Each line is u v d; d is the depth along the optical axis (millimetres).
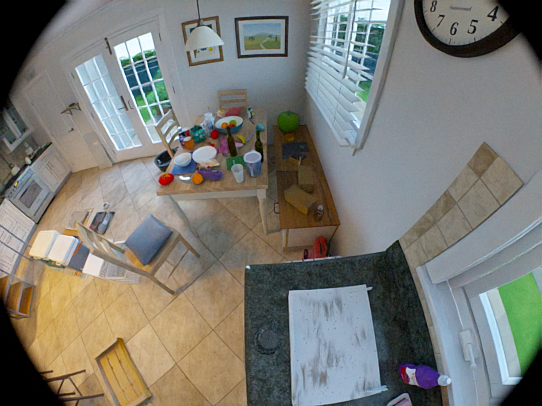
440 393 271
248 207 2006
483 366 213
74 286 1209
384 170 745
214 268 1554
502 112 200
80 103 1584
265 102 2261
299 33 1560
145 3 971
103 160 2447
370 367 433
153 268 1079
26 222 1360
